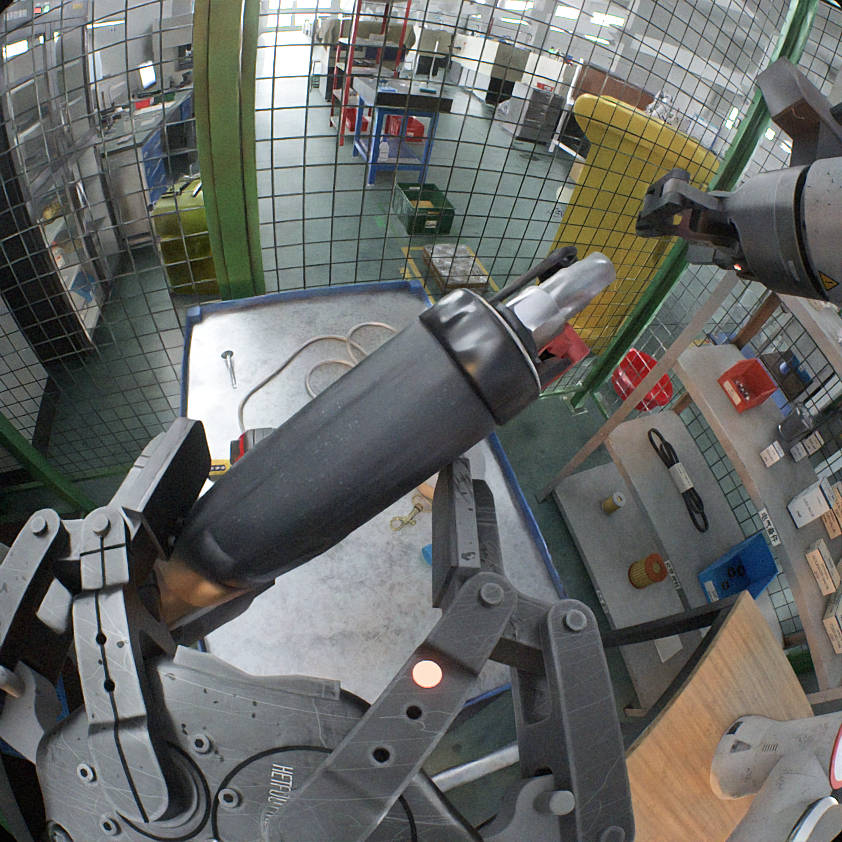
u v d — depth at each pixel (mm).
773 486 681
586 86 3861
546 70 4467
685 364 844
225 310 655
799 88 83
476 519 98
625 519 1422
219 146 503
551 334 100
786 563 581
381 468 90
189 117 2526
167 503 87
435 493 118
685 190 169
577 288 96
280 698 53
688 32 7772
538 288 97
